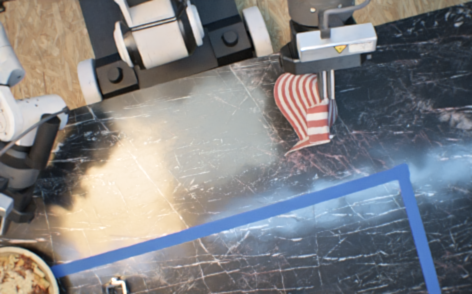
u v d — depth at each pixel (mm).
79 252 1218
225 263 1217
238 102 1230
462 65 1233
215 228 1219
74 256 1217
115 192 1222
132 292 1214
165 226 1220
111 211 1221
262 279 1215
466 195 1222
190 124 1228
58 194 1222
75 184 1223
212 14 1779
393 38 1235
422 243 1218
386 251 1218
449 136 1227
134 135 1227
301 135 999
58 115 1007
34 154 973
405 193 1222
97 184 1223
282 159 1225
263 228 1220
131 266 1216
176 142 1226
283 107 1007
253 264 1217
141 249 1218
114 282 1184
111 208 1221
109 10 1780
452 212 1221
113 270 1216
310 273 1216
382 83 1231
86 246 1218
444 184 1223
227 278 1216
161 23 1300
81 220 1220
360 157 1225
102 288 1194
